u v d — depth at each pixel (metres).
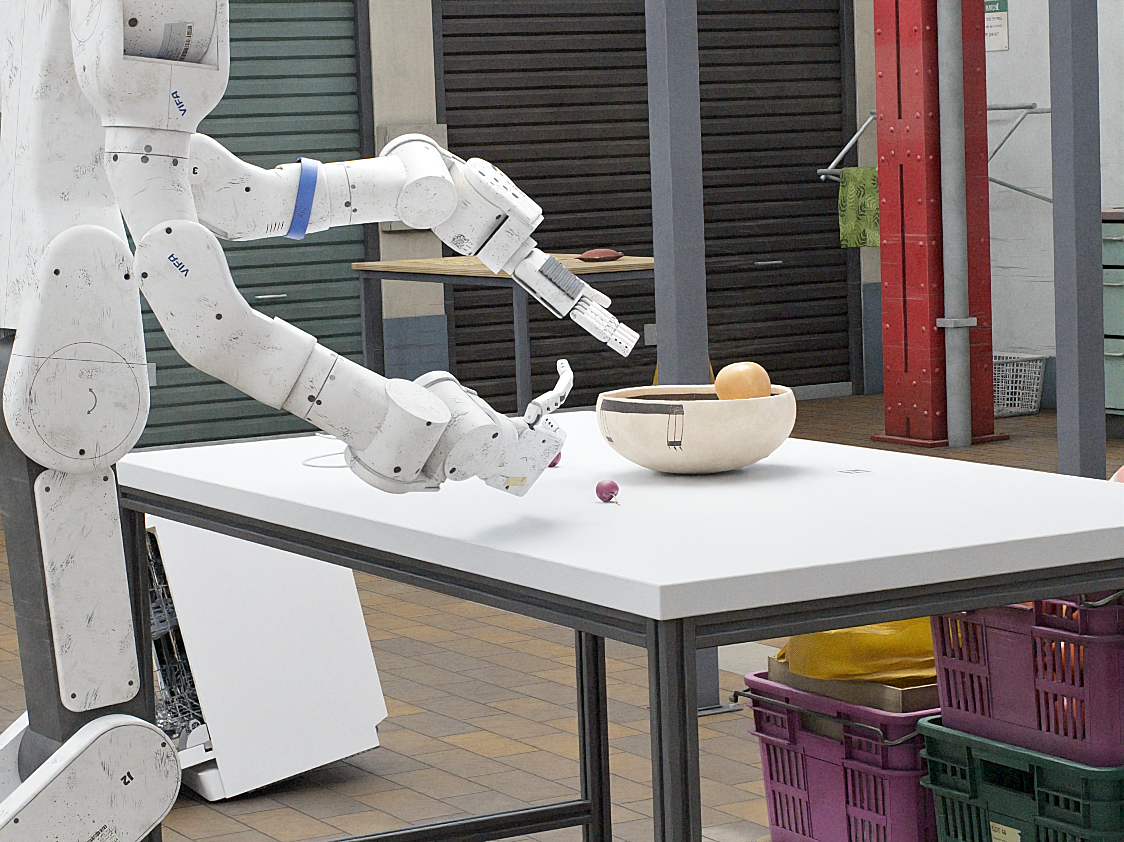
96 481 3.136
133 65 2.880
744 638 2.768
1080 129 6.485
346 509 3.343
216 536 5.373
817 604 2.807
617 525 3.121
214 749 5.404
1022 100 11.997
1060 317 6.568
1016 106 11.699
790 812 4.173
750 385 3.510
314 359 2.940
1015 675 3.684
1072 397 6.554
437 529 3.145
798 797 4.147
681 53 5.953
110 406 3.081
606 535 3.048
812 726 4.127
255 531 3.595
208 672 5.388
